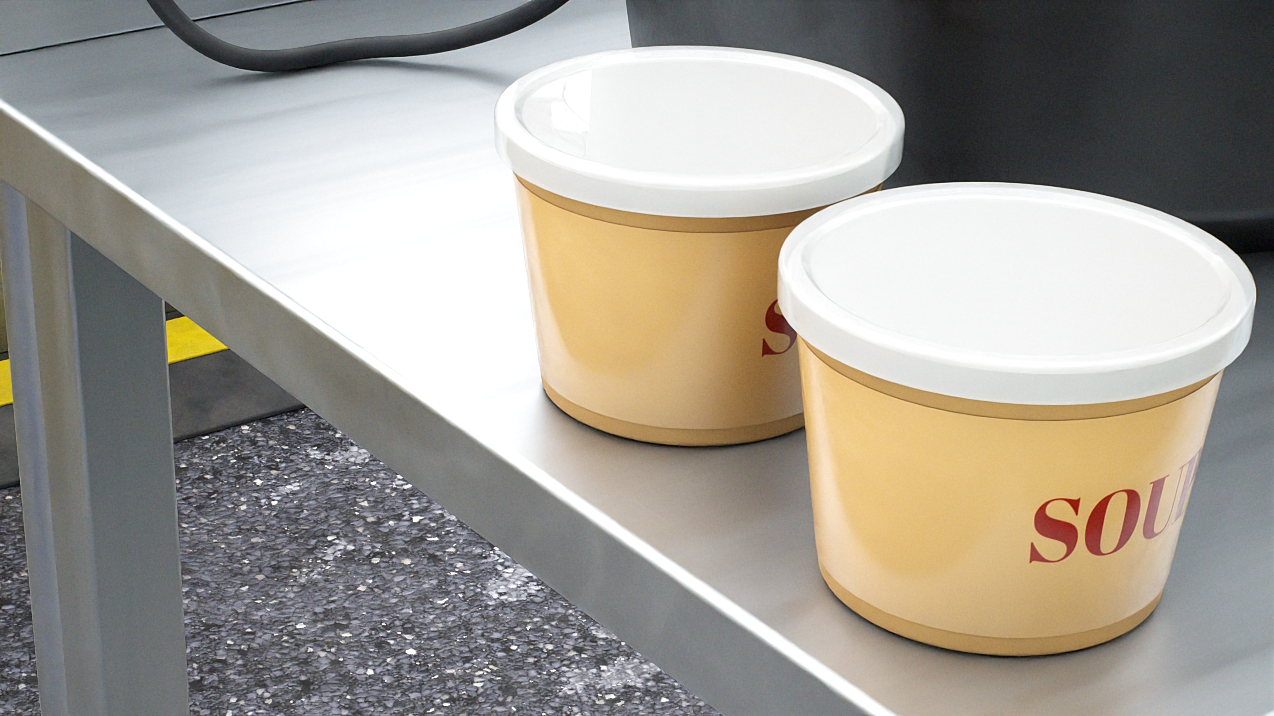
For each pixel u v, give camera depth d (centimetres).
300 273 75.5
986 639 56.9
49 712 107.1
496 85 90.6
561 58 93.3
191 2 96.0
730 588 59.7
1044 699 55.7
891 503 56.1
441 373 69.6
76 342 93.6
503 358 70.6
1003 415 53.8
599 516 62.8
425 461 69.1
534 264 66.1
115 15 94.4
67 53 92.8
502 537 66.6
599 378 65.7
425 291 74.5
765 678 58.3
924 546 56.1
